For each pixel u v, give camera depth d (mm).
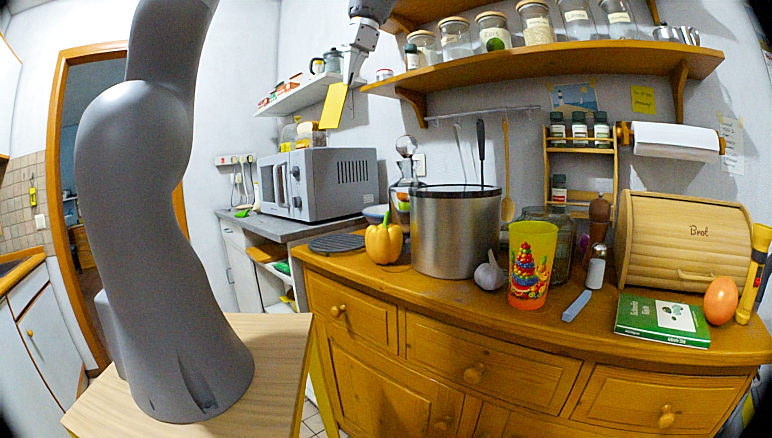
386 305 574
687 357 141
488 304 407
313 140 926
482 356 414
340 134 1299
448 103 875
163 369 224
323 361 855
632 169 494
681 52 213
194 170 1395
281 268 920
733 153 216
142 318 221
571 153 622
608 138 503
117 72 1711
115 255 195
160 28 212
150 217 221
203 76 1334
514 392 370
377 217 820
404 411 599
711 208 233
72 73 1172
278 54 1668
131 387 214
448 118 888
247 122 1610
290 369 371
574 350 299
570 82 575
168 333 240
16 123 378
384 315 577
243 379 314
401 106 1018
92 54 729
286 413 278
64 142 2222
